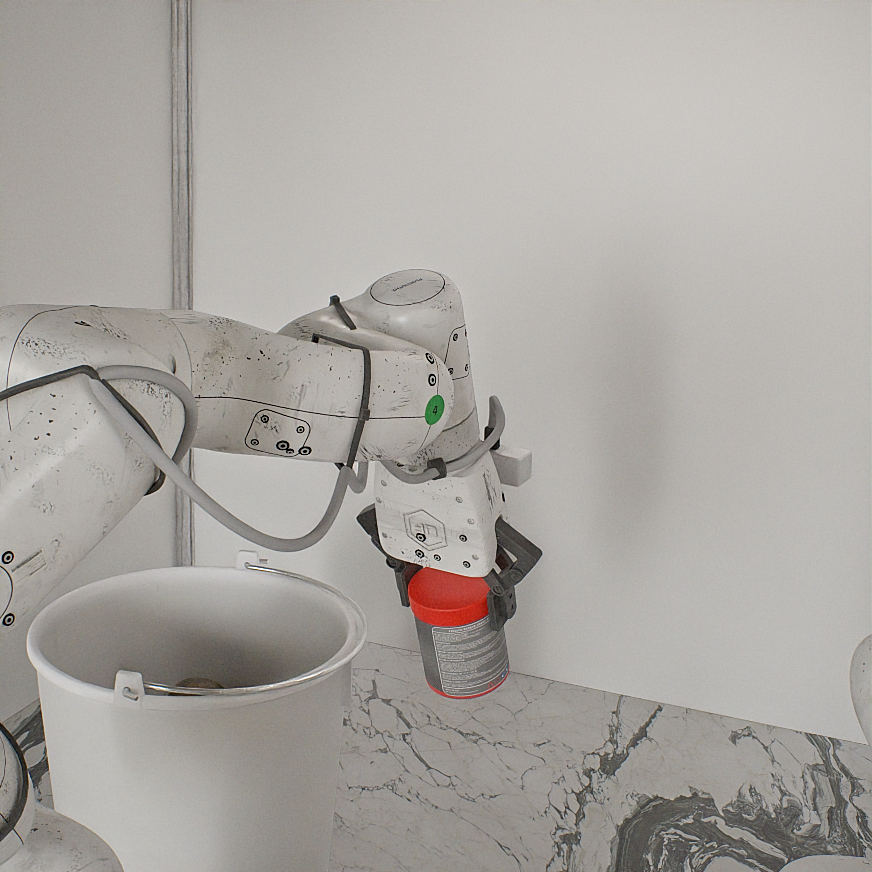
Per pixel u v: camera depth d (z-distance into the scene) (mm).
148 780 1187
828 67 1540
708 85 1594
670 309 1675
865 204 1561
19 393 689
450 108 1717
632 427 1730
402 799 1550
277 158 1823
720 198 1620
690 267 1654
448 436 1014
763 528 1698
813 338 1620
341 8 1738
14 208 1568
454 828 1497
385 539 1106
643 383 1711
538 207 1706
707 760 1664
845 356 1611
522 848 1464
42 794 1526
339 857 1434
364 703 1772
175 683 1462
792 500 1676
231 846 1222
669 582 1762
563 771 1625
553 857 1450
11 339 710
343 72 1758
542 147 1686
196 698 1157
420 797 1556
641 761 1655
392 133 1754
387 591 1921
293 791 1243
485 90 1695
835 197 1572
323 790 1289
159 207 1847
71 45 1621
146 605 1430
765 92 1572
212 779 1191
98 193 1714
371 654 1915
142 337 777
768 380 1652
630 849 1470
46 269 1639
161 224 1858
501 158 1708
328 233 1821
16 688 1697
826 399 1631
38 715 1702
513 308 1751
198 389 801
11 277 1580
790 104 1565
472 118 1710
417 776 1600
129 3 1717
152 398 699
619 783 1603
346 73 1757
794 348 1631
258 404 828
